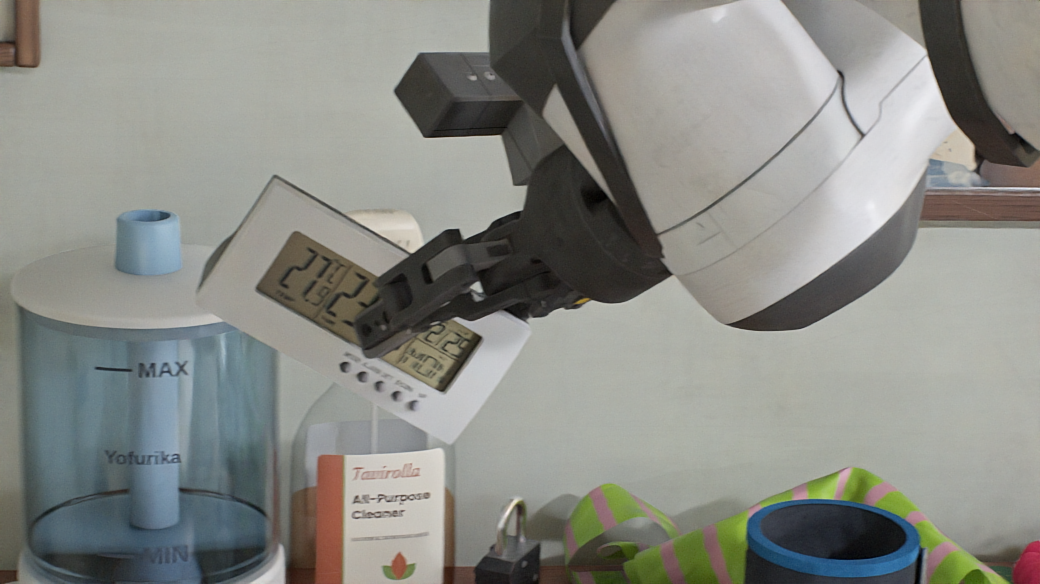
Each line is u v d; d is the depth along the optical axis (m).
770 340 1.695
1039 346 1.717
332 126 1.617
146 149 1.608
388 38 1.603
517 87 0.861
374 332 1.083
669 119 0.835
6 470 1.664
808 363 1.703
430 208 1.641
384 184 1.632
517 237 1.029
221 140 1.612
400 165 1.630
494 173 1.638
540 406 1.691
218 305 1.089
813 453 1.724
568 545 1.649
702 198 0.844
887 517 1.440
